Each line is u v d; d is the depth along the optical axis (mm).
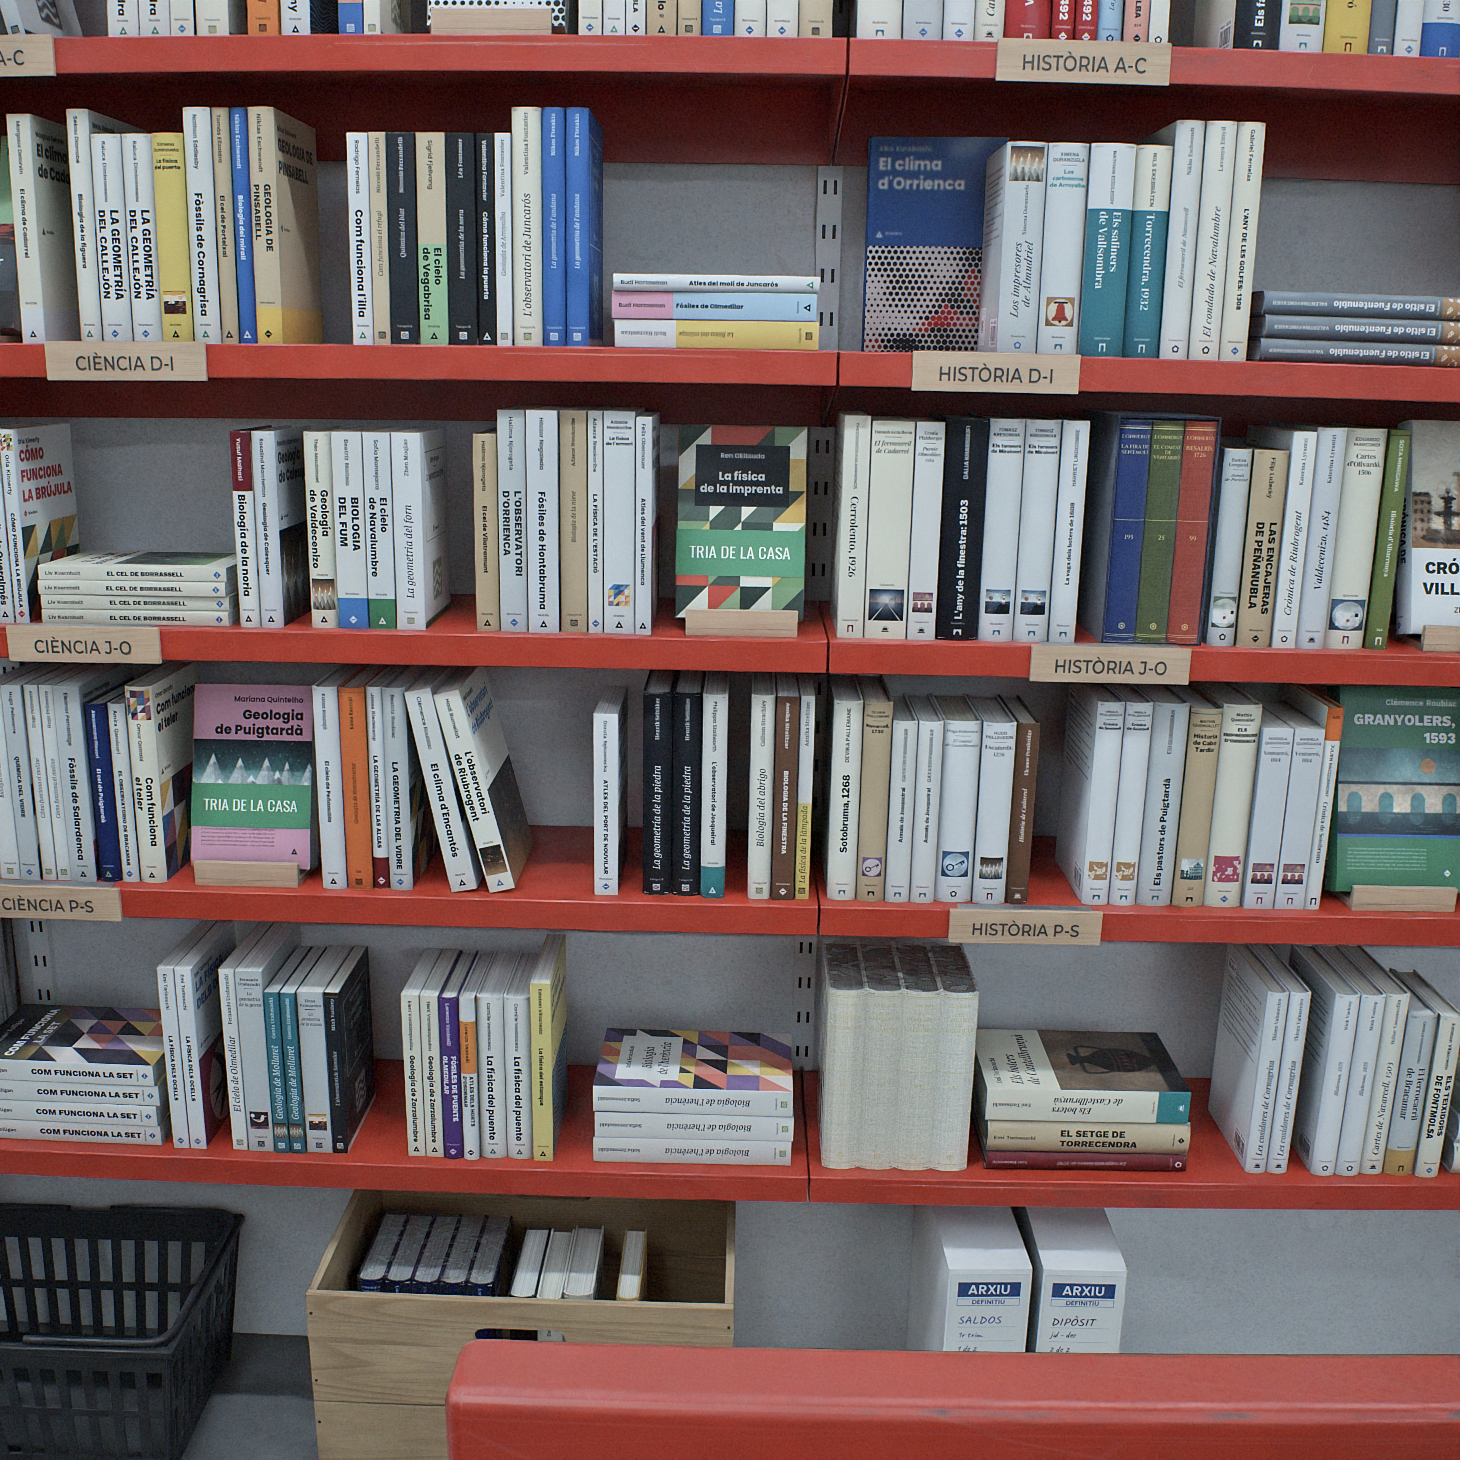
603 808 1628
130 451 1796
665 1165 1731
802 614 1587
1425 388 1476
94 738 1618
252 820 1668
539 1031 1694
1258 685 1841
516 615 1575
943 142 1600
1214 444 1517
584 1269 1813
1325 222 1701
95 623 1584
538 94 1671
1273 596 1554
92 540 1824
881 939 1935
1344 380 1476
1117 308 1482
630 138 1681
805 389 1748
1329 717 1585
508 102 1674
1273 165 1673
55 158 1515
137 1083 1723
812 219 1714
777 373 1486
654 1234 2011
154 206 1482
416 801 1669
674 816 1634
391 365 1492
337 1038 1705
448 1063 1705
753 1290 2072
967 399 1747
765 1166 1733
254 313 1506
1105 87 1610
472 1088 1711
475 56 1416
